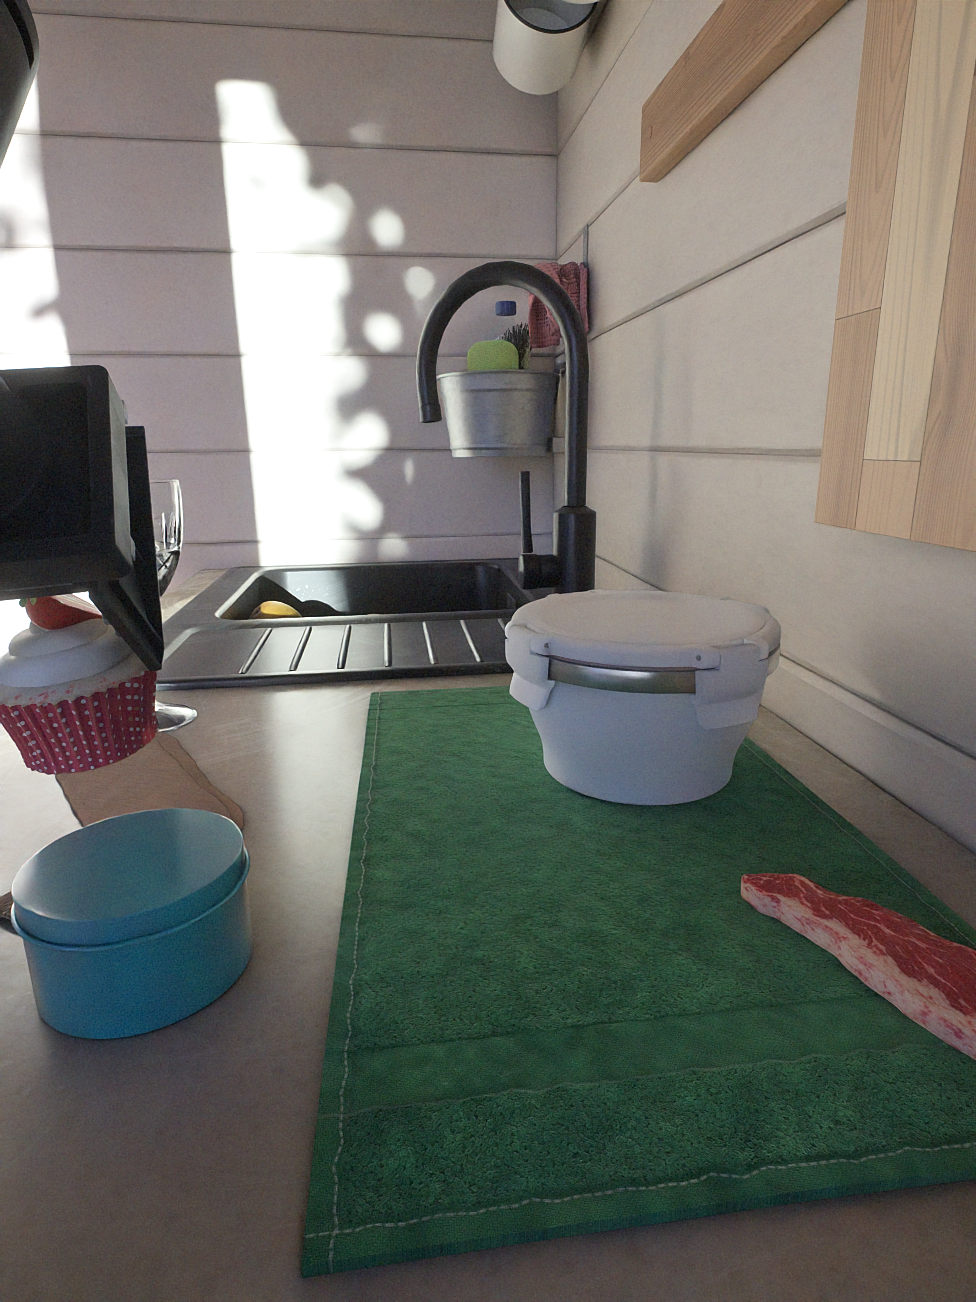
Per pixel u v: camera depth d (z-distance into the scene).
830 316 0.465
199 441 1.163
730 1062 0.237
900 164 0.358
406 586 1.199
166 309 1.109
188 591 1.025
